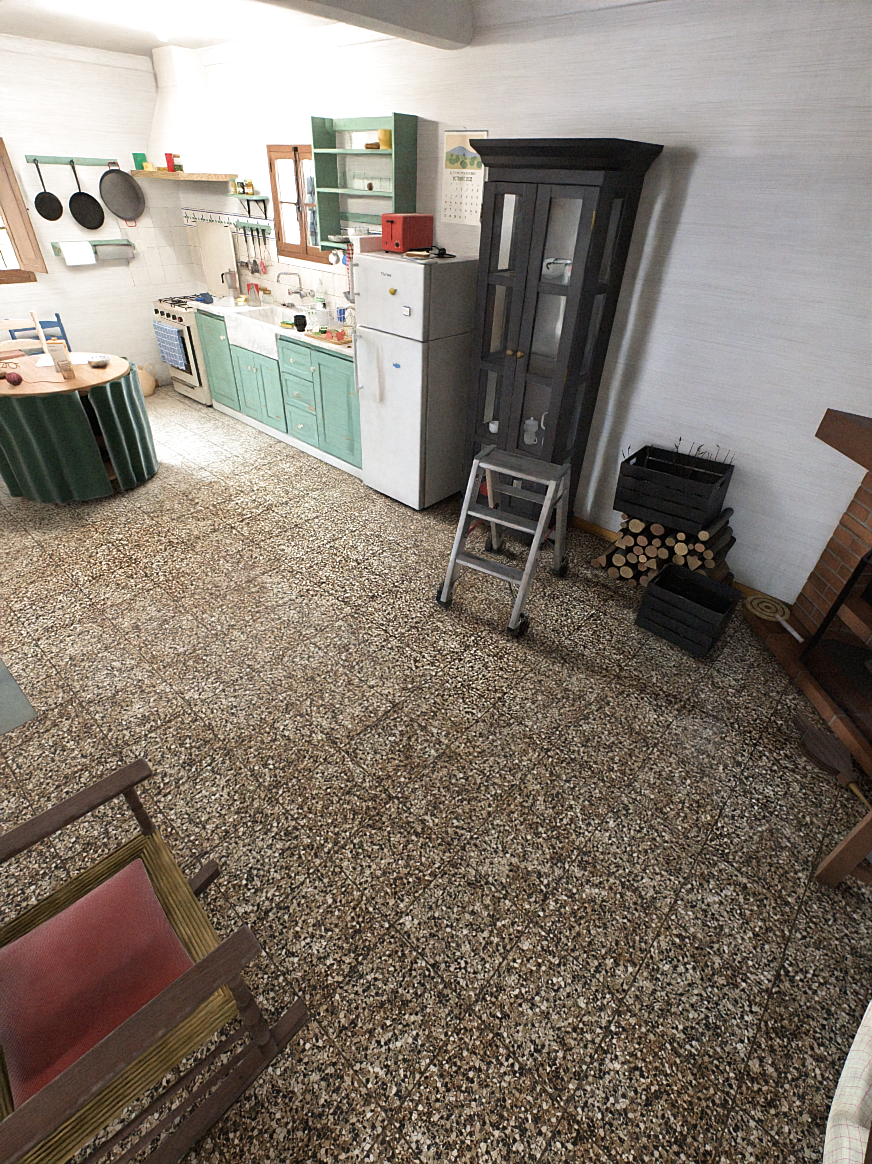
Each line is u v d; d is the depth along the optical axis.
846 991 1.582
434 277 2.901
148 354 5.475
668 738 2.285
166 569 3.117
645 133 2.485
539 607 2.956
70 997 1.084
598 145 2.212
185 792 2.013
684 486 2.693
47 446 3.370
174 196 5.064
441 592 2.913
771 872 1.851
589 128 2.626
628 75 2.438
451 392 3.406
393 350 3.208
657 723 2.346
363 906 1.721
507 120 2.862
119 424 3.577
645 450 3.034
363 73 3.301
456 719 2.327
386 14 2.449
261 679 2.471
